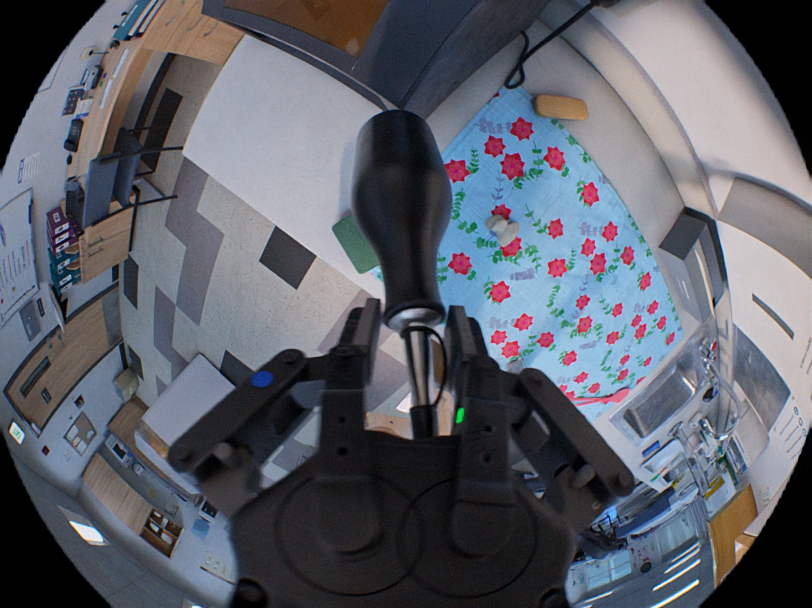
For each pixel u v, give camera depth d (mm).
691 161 223
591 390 562
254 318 1674
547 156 357
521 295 470
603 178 355
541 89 307
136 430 1042
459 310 122
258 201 435
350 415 63
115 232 1177
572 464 61
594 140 329
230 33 710
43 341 623
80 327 1223
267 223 1371
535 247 429
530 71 294
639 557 3736
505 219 414
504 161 372
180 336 1879
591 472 52
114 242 1212
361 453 54
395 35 153
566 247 421
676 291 421
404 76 188
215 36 644
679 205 337
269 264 1484
